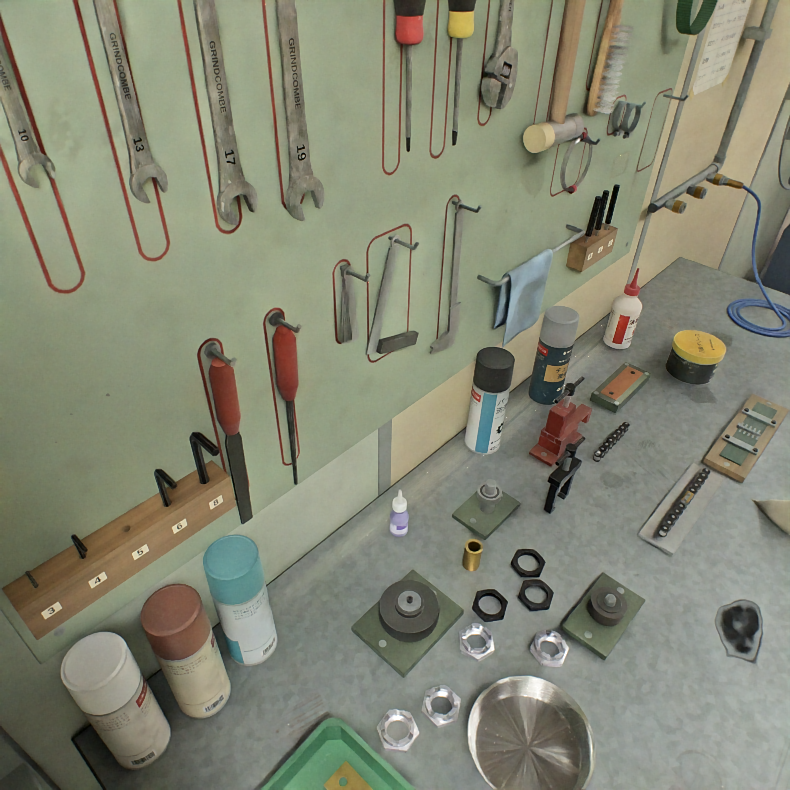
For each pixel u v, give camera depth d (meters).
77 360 0.508
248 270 0.600
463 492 1.064
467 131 0.757
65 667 0.608
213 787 0.706
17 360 0.471
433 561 0.953
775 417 1.216
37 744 0.710
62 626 0.627
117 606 0.674
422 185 0.739
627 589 0.909
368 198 0.680
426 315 0.876
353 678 0.809
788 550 0.984
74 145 0.432
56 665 0.676
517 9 0.723
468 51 0.693
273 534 0.878
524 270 0.949
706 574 0.946
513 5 0.683
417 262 0.803
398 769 0.726
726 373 1.348
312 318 0.700
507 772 0.715
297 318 0.682
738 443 1.144
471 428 1.112
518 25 0.738
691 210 1.682
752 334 1.472
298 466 0.810
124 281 0.508
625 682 0.813
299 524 0.918
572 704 0.752
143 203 0.490
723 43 1.310
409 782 0.715
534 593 0.914
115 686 0.609
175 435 0.626
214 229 0.550
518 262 1.012
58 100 0.412
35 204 0.431
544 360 1.182
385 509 1.031
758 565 0.961
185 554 0.720
